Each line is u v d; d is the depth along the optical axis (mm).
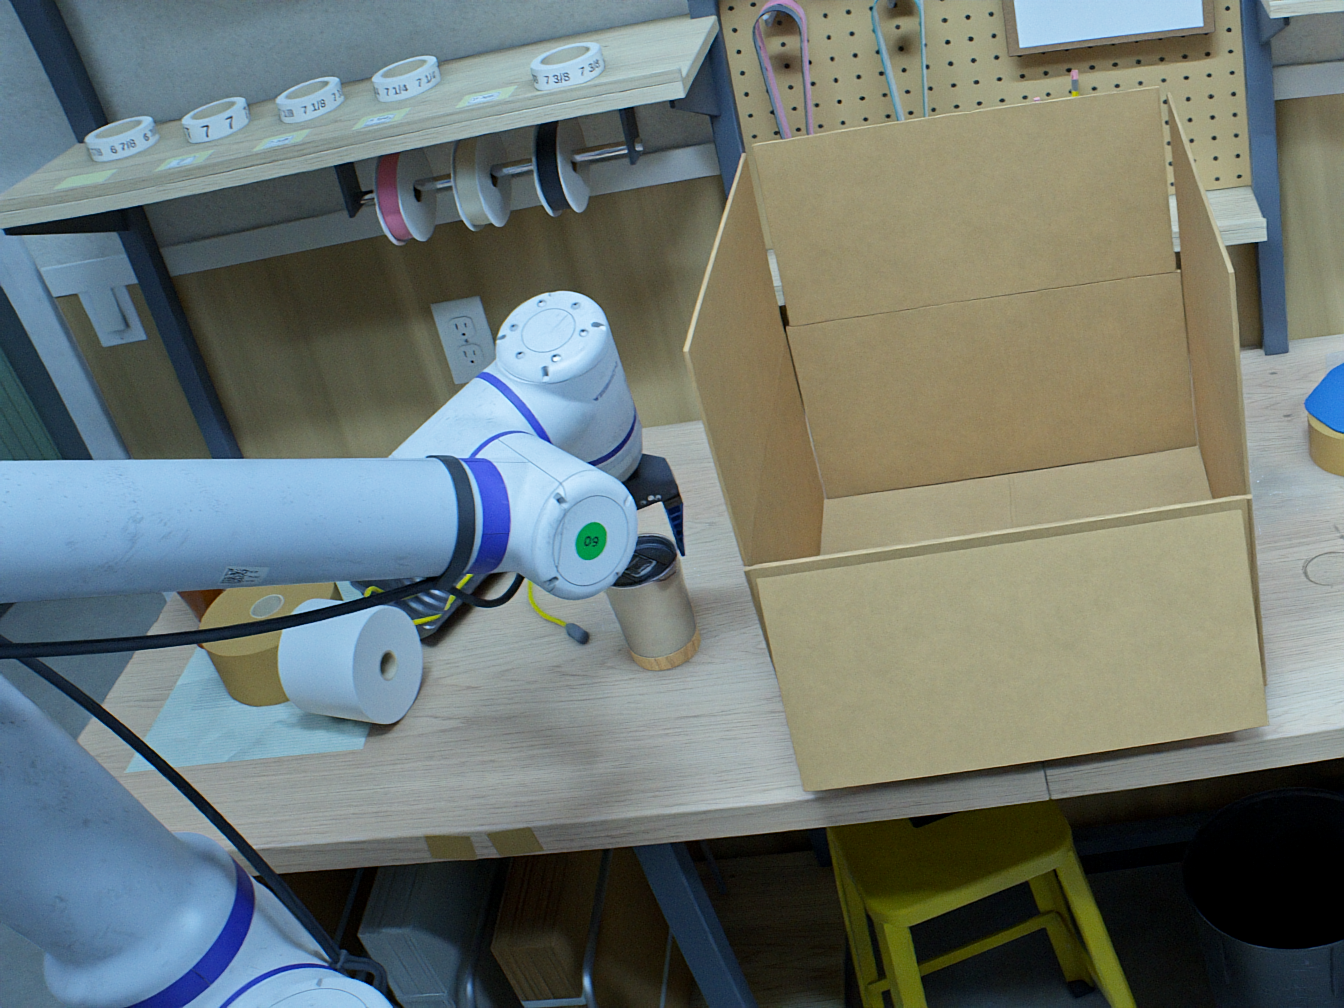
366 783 1363
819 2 1661
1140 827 2353
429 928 1570
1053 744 1353
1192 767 1413
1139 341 1720
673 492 1425
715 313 1291
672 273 1803
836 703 1314
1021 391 1723
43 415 3265
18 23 1470
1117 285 1680
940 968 2064
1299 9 1524
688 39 1557
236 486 876
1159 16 1714
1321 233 1934
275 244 1665
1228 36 1771
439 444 1146
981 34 1717
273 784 1357
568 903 1663
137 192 1365
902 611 1308
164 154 1451
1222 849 2088
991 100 1760
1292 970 1893
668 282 1808
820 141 1529
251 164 1380
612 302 1806
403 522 983
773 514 1430
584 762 1395
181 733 1419
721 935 1541
